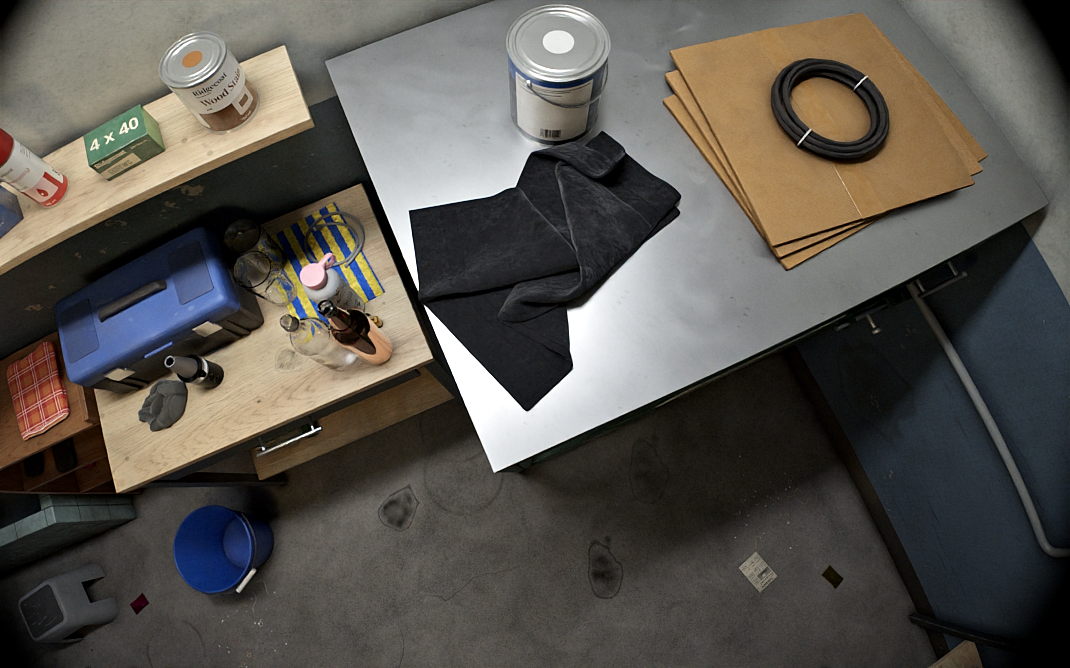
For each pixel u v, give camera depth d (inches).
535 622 70.49
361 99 35.36
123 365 40.99
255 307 46.45
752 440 76.56
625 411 29.23
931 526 60.48
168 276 41.27
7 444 46.35
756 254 31.64
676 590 71.19
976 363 46.10
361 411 70.19
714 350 30.07
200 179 41.95
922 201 32.50
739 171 32.04
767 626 69.43
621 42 36.27
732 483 74.96
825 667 67.52
